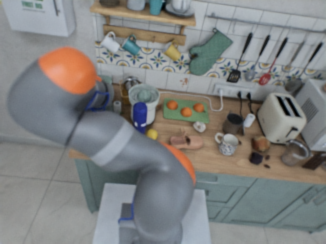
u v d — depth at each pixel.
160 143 0.636
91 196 1.442
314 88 1.290
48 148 2.062
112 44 1.226
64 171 1.916
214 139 1.261
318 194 1.216
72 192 1.794
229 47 1.300
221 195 1.359
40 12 1.083
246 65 1.377
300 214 1.499
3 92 1.646
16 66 1.477
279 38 1.248
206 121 1.347
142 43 1.308
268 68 1.385
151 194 0.568
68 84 0.480
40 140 2.023
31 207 1.676
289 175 1.144
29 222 1.601
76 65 0.488
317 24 1.184
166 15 1.057
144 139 0.590
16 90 0.468
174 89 1.538
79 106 0.674
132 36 1.211
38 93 0.464
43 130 0.494
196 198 1.021
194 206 0.993
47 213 1.659
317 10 1.145
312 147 1.255
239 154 1.204
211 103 1.489
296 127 1.187
